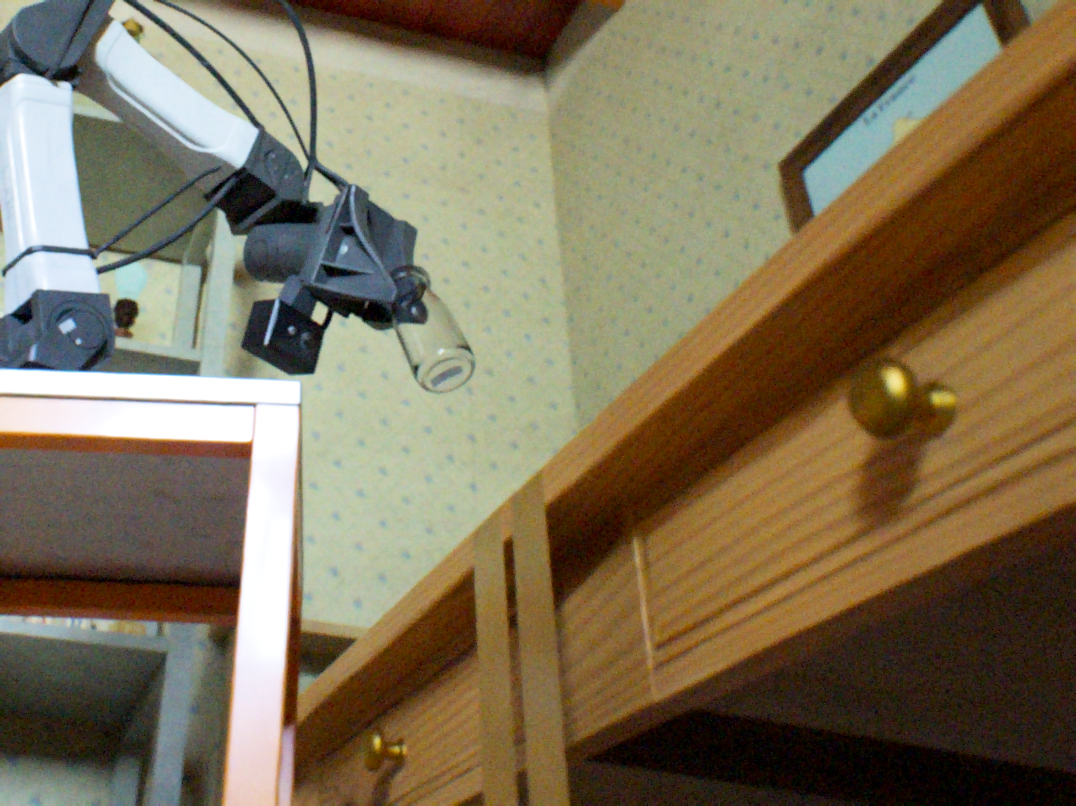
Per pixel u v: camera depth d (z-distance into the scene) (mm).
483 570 831
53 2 1085
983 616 557
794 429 607
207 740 2016
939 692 645
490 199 2823
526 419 2514
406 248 1115
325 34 2986
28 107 1036
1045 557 501
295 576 909
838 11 1949
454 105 2963
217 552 949
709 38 2324
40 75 1053
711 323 619
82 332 950
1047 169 480
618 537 752
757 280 588
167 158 2224
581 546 795
